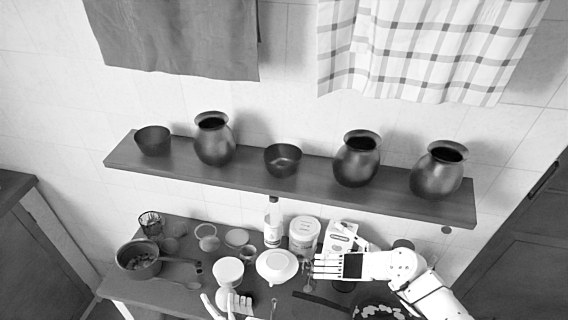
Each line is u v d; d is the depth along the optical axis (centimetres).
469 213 81.8
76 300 187.7
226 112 94.4
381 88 68.3
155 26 71.1
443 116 79.6
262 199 117.2
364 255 88.1
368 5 60.4
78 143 120.2
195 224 133.4
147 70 78.8
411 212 82.5
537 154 80.6
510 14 54.1
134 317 135.6
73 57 93.8
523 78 69.5
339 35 64.2
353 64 69.6
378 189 87.7
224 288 106.7
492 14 55.4
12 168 142.9
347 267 91.1
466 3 54.8
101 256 184.8
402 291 79.5
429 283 75.1
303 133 93.0
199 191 122.7
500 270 140.8
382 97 69.4
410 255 76.2
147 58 76.7
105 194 139.5
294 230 111.4
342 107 84.4
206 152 88.8
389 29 60.1
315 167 93.6
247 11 65.3
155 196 131.7
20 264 147.9
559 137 76.4
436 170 76.8
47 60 96.9
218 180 91.6
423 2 55.8
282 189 88.7
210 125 93.3
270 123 93.3
